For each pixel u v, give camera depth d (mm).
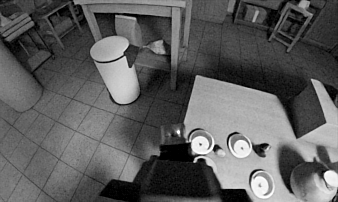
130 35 1281
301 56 1865
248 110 471
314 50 1994
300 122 396
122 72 1073
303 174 273
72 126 1269
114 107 1389
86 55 1922
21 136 1193
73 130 1244
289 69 1676
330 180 219
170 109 1361
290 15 1892
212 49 1908
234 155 382
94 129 1251
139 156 1109
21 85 1226
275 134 413
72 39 2241
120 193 76
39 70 1798
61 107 1401
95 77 1645
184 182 58
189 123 452
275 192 313
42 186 935
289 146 385
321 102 317
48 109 1389
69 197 906
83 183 975
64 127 1262
